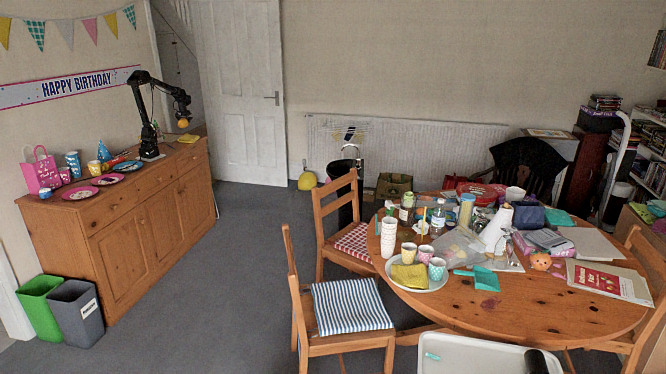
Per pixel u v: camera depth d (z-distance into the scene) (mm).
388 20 3627
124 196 2398
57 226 2161
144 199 2580
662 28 3149
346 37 3771
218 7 3677
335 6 3679
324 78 3983
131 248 2507
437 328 2201
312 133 4165
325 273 2927
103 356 2216
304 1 3722
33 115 2219
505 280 1657
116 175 2441
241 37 3742
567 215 2062
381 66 3810
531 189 3024
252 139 4168
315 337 1767
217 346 2287
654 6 3148
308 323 1845
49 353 2232
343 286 2047
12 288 2183
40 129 2269
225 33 3764
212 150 4383
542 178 2914
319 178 4449
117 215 2356
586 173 3500
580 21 3300
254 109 4019
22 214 2185
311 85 4043
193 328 2415
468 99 3757
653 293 1705
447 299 1545
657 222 2022
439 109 3856
